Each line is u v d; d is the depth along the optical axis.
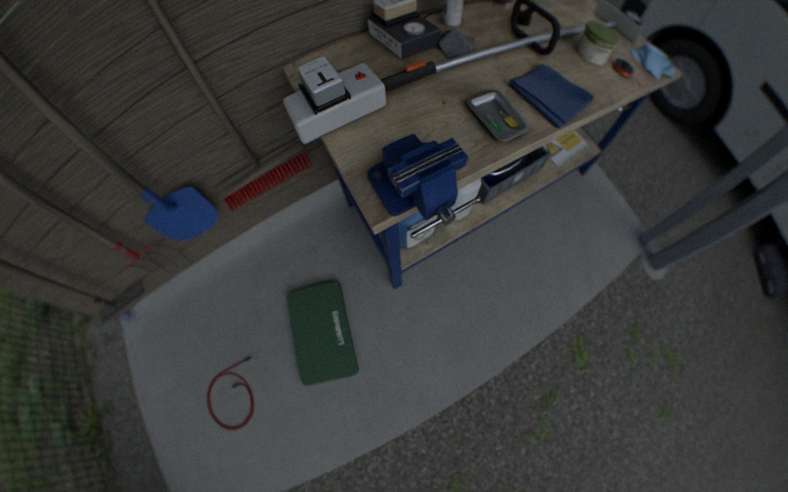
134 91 0.597
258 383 1.306
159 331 1.398
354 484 1.146
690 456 1.026
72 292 0.841
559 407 1.216
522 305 1.385
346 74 0.675
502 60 0.787
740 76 1.034
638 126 1.770
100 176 0.708
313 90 0.576
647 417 1.145
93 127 0.580
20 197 0.515
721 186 0.851
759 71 0.884
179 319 1.419
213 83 0.743
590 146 1.399
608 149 1.692
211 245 1.364
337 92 0.606
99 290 1.068
